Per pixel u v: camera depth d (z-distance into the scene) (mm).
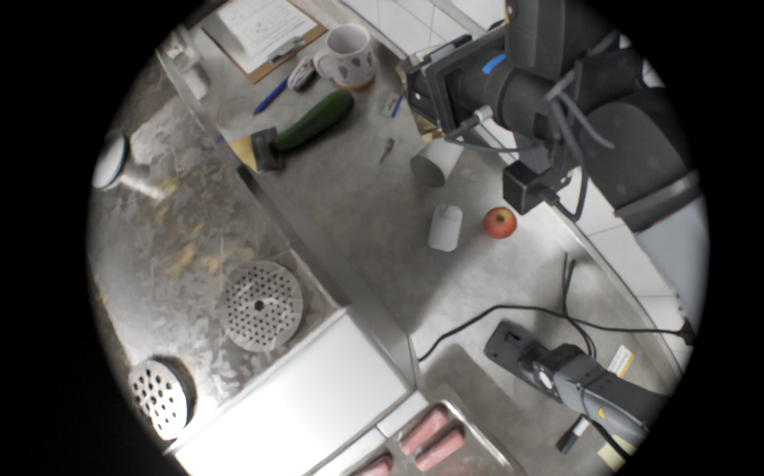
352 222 534
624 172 138
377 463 450
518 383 486
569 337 498
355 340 216
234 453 202
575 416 474
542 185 244
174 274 214
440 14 389
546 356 384
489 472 460
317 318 208
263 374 162
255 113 569
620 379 271
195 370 202
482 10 327
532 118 180
